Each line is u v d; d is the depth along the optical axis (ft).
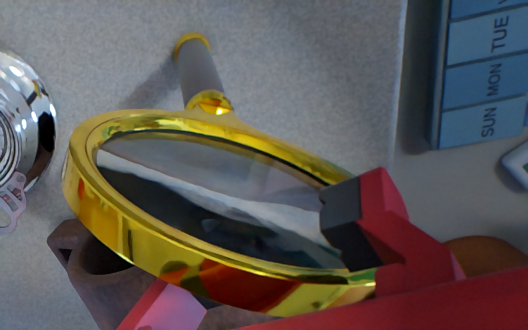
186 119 0.756
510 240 1.594
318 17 1.075
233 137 0.758
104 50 1.156
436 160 1.506
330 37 1.090
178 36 1.124
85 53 1.164
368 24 1.070
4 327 1.586
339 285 0.496
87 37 1.148
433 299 0.352
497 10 1.311
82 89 1.204
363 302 0.385
